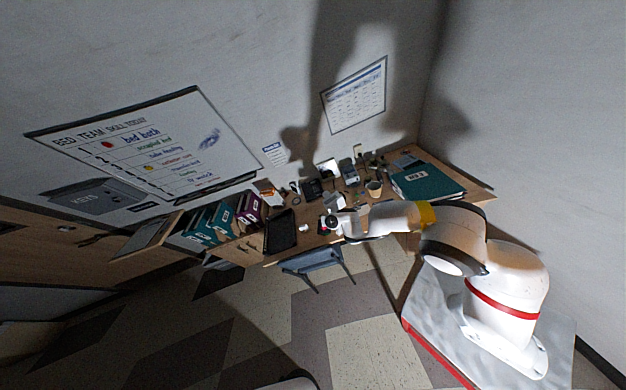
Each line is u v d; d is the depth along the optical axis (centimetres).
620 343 95.8
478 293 54.3
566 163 77.4
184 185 144.7
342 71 106.9
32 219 149.1
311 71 104.1
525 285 43.4
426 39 106.3
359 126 132.9
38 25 88.2
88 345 220.7
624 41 61.0
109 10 85.6
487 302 53.0
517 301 48.1
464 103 102.4
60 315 250.0
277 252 120.8
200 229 146.2
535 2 72.4
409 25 100.8
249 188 159.0
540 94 76.2
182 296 216.6
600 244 81.3
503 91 85.5
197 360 167.9
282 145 132.9
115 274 214.3
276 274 189.5
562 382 72.2
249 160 136.4
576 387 108.4
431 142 136.5
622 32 60.9
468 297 59.1
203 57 95.2
